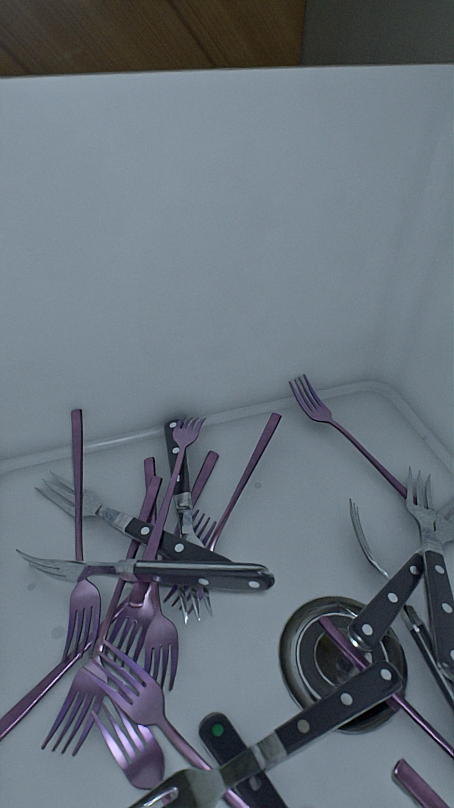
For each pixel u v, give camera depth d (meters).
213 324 0.445
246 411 0.521
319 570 0.391
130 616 0.353
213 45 0.790
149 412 0.483
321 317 0.481
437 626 0.307
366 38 0.679
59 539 0.407
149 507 0.416
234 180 0.372
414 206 0.438
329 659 0.338
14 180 0.325
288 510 0.433
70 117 0.313
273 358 0.493
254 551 0.403
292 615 0.362
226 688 0.327
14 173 0.322
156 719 0.288
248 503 0.438
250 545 0.407
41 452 0.469
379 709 0.318
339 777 0.292
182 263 0.400
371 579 0.386
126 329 0.420
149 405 0.478
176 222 0.378
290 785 0.288
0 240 0.344
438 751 0.302
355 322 0.500
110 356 0.431
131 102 0.319
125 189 0.351
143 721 0.291
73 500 0.431
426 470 0.469
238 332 0.460
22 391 0.423
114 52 0.754
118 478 0.455
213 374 0.480
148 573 0.331
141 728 0.306
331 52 0.764
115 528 0.416
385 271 0.472
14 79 0.292
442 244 0.443
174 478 0.422
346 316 0.491
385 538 0.414
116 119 0.322
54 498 0.434
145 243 0.380
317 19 0.782
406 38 0.607
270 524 0.422
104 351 0.426
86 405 0.454
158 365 0.453
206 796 0.251
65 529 0.414
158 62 0.781
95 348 0.421
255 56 0.820
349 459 0.478
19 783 0.287
